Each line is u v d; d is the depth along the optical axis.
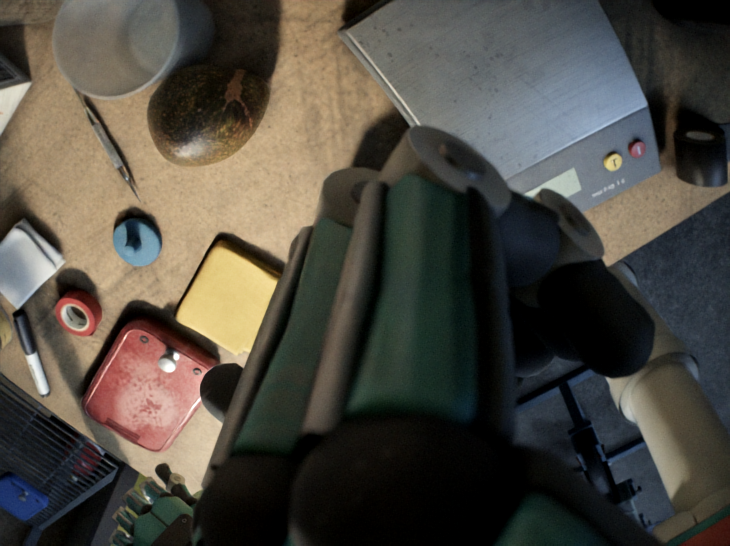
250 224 0.374
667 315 1.256
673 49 0.193
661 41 0.193
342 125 0.305
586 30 0.187
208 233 0.384
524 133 0.250
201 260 0.404
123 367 0.491
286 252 0.389
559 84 0.219
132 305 0.449
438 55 0.225
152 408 0.533
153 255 0.396
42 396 0.546
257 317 0.434
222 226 0.378
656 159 0.249
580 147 0.253
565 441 1.762
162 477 0.292
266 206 0.360
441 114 0.253
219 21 0.254
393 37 0.222
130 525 0.256
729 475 0.261
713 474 0.274
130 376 0.500
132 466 0.659
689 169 0.232
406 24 0.214
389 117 0.295
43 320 0.477
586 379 1.517
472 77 0.231
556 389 1.530
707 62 0.187
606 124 0.229
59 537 1.751
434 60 0.228
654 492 1.955
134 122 0.315
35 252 0.396
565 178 0.276
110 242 0.399
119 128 0.319
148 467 0.654
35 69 0.278
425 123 0.260
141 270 0.418
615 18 0.195
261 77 0.284
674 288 1.180
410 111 0.256
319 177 0.337
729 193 0.892
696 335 1.278
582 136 0.240
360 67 0.271
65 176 0.352
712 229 0.996
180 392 0.507
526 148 0.257
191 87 0.228
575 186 0.281
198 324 0.448
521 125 0.247
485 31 0.207
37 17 0.224
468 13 0.201
